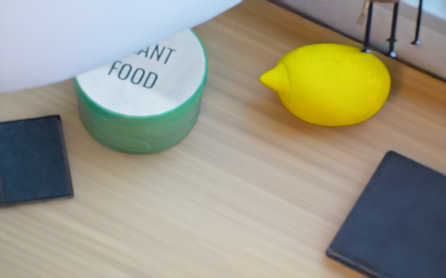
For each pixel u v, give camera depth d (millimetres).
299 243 798
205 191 809
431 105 846
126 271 782
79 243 788
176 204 803
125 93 751
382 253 782
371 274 791
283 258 793
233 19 863
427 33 835
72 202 799
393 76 854
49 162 803
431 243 787
